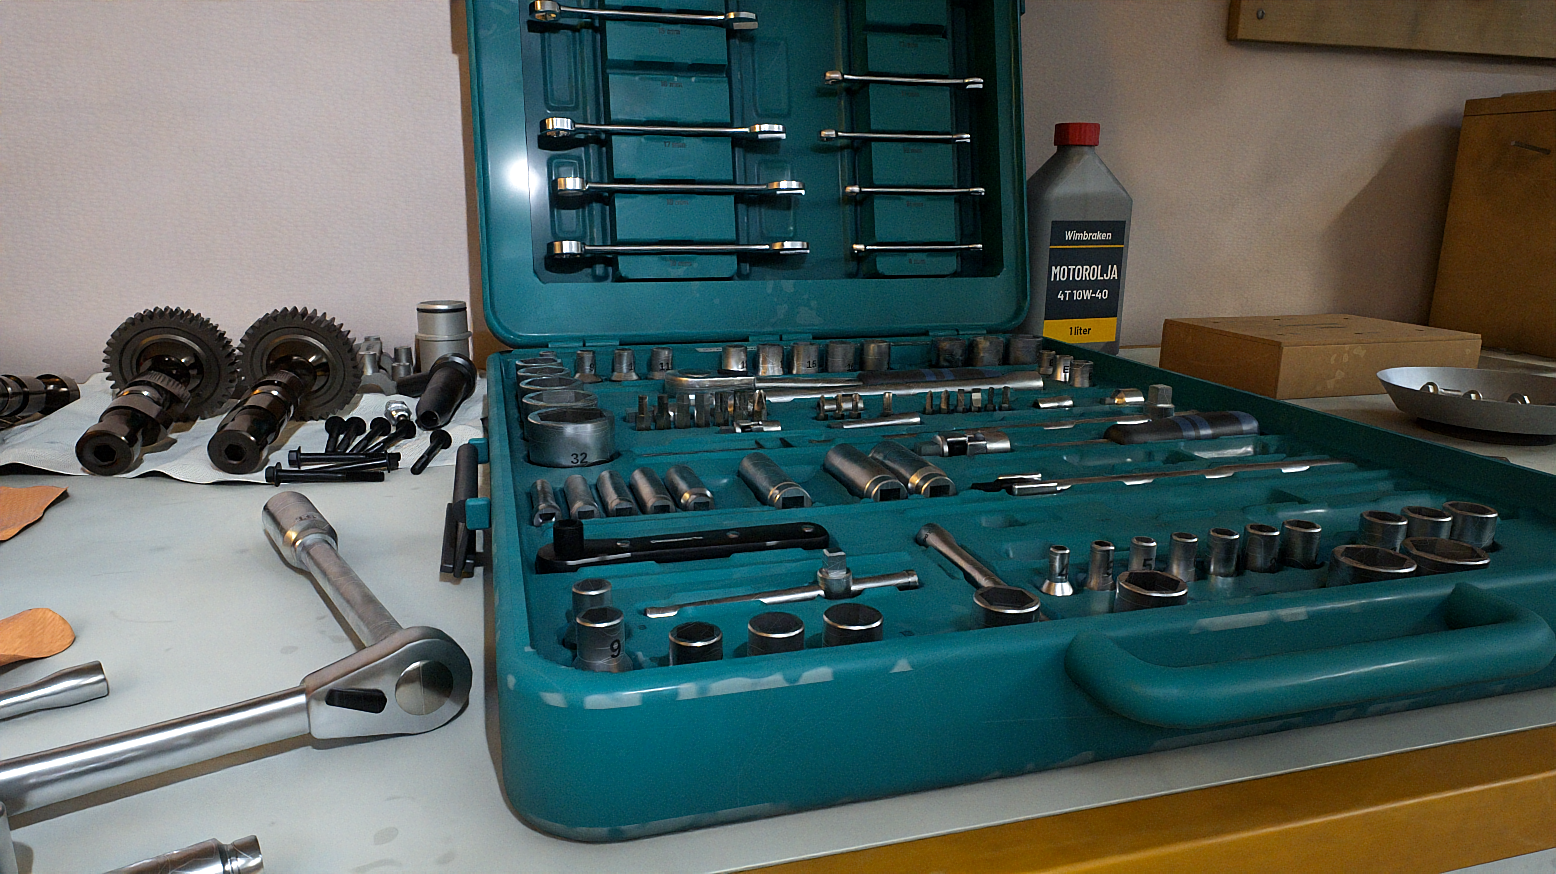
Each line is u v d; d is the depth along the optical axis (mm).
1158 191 1079
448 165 877
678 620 322
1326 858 278
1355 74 1113
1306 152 1119
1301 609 302
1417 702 324
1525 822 298
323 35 828
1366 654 271
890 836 264
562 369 641
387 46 842
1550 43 1156
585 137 801
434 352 815
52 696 317
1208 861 265
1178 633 290
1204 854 264
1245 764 299
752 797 262
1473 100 1125
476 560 453
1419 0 1094
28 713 319
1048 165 951
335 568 391
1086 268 960
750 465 477
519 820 268
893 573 353
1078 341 976
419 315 813
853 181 859
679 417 578
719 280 821
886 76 846
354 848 256
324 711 290
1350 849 280
